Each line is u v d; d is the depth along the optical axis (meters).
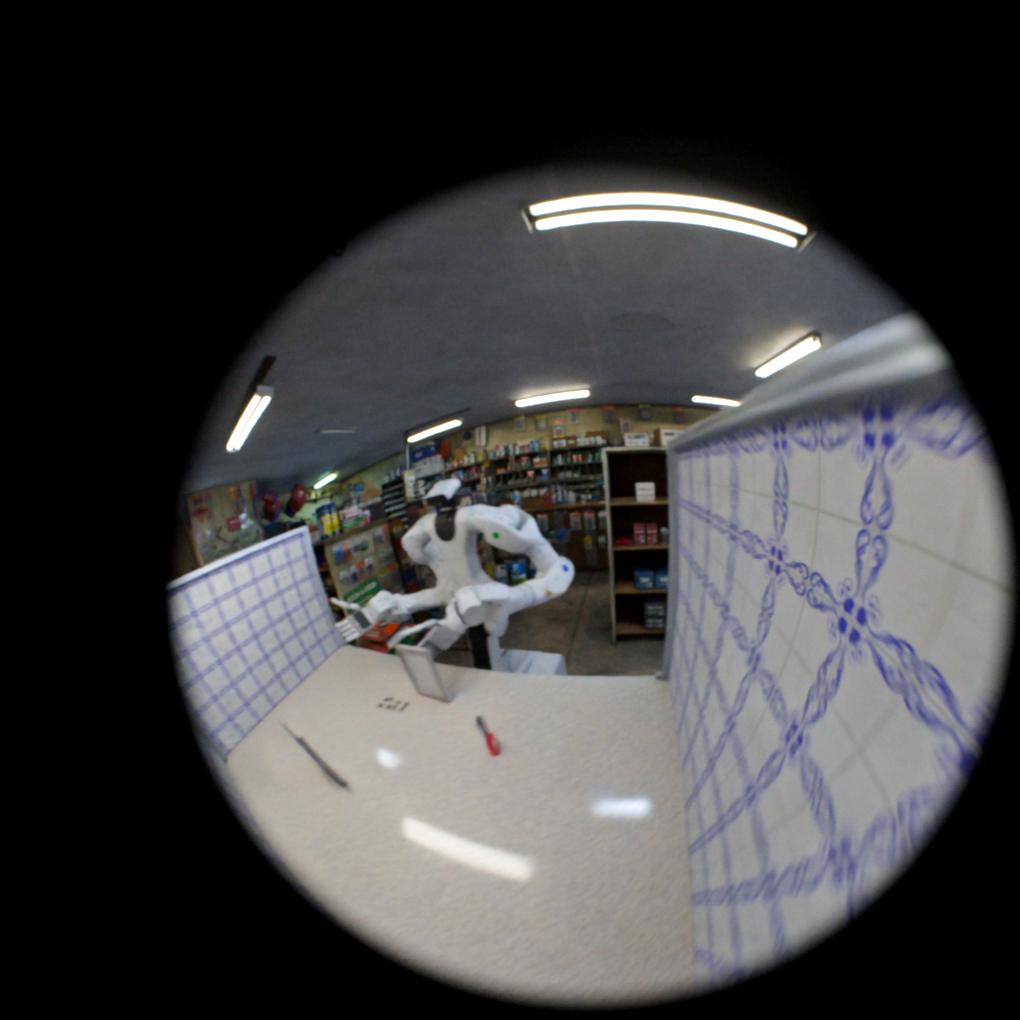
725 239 0.422
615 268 0.802
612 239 0.550
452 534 0.910
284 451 1.665
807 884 0.053
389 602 0.834
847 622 0.101
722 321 1.274
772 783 0.145
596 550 3.803
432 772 0.466
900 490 0.055
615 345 1.987
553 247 0.595
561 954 0.125
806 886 0.053
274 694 0.489
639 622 2.345
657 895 0.221
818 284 0.469
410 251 0.354
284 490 3.118
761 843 0.123
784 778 0.131
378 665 0.848
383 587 2.009
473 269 0.645
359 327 0.706
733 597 0.292
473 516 0.882
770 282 0.636
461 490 5.180
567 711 0.688
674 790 0.434
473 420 4.322
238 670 0.340
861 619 0.089
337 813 0.265
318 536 1.359
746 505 0.238
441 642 0.737
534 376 2.714
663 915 0.182
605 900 0.222
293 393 0.872
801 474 0.135
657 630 2.203
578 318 1.431
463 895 0.204
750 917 0.076
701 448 0.358
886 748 0.053
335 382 1.137
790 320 0.946
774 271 0.531
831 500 0.108
